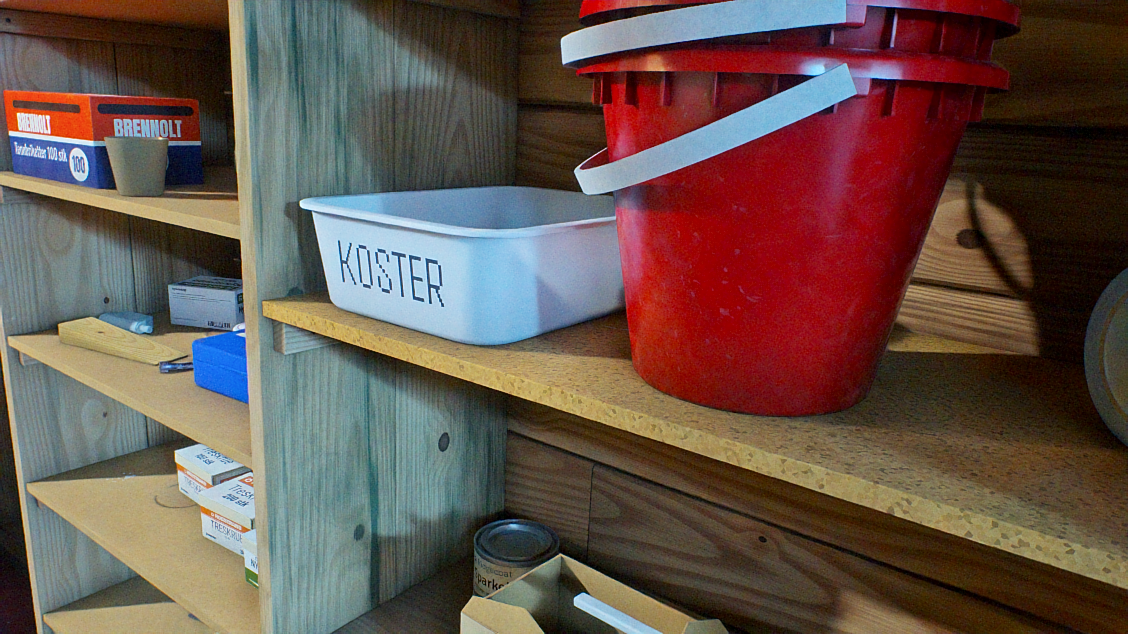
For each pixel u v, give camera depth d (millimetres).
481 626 615
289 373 699
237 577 887
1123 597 603
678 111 410
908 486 377
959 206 625
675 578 850
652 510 853
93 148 844
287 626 750
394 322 602
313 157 677
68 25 1000
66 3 857
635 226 462
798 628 772
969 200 620
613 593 681
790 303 425
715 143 380
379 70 713
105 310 1116
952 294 641
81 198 831
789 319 428
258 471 706
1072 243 584
